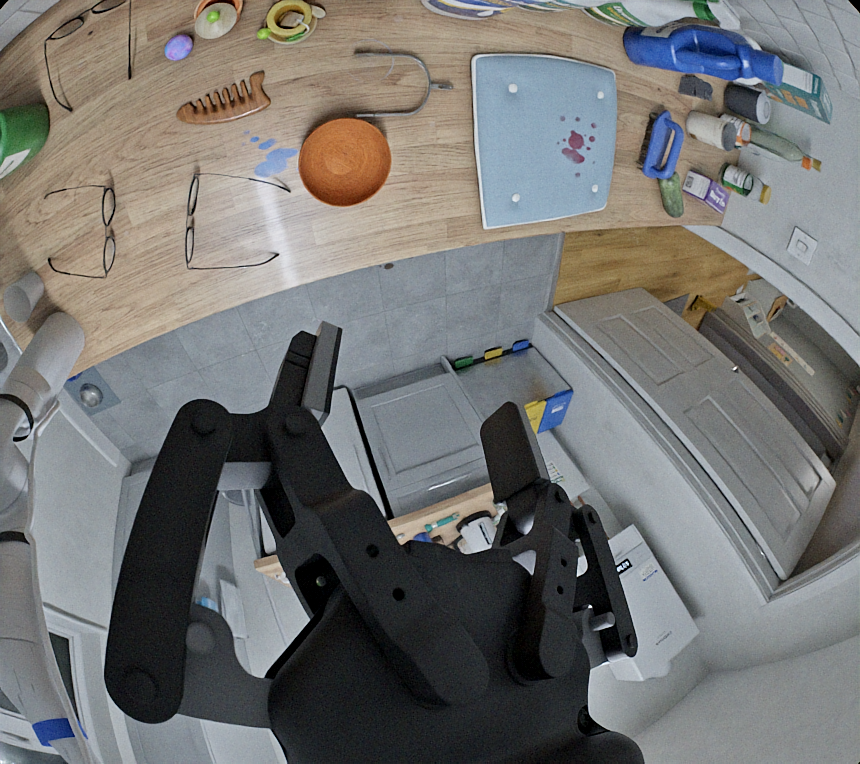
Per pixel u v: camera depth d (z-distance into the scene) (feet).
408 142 1.355
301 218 1.436
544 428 6.816
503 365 6.874
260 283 1.573
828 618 1.393
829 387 7.500
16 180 0.544
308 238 1.519
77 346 1.179
